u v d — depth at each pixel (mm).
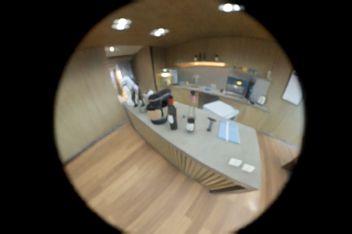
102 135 1604
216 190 608
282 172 537
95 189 564
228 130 586
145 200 667
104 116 1554
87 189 493
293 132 758
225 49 1250
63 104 564
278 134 1143
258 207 346
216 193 592
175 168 1120
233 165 342
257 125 1167
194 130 623
